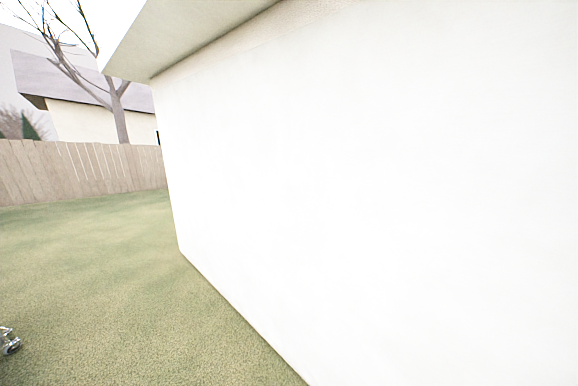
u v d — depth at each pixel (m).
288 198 1.002
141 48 1.276
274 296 1.318
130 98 6.935
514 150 0.454
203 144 1.493
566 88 0.390
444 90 0.511
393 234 0.687
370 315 0.832
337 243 0.860
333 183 0.802
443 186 0.560
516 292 0.509
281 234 1.110
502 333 0.548
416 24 0.517
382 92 0.607
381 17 0.564
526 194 0.458
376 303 0.799
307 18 0.712
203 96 1.328
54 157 4.056
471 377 0.627
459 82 0.489
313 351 1.167
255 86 0.973
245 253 1.451
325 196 0.844
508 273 0.511
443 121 0.526
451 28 0.476
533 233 0.465
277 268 1.216
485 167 0.493
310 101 0.784
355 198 0.752
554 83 0.397
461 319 0.608
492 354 0.575
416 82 0.545
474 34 0.454
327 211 0.856
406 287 0.700
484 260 0.537
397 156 0.621
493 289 0.539
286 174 0.971
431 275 0.636
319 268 0.971
